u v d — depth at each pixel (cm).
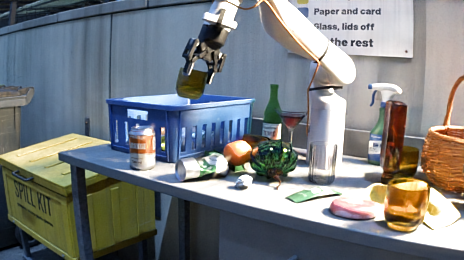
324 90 107.4
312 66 105.2
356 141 122.1
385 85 108.1
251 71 143.9
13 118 201.4
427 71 109.0
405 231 63.8
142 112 132.8
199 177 91.7
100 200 148.0
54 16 215.0
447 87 106.0
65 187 132.9
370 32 117.0
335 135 104.8
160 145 109.4
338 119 104.3
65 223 137.9
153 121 109.4
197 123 113.1
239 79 147.3
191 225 170.5
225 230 83.9
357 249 67.2
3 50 265.4
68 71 211.3
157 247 185.7
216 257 164.8
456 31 101.8
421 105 111.4
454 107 105.5
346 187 90.1
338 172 103.5
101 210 148.8
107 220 151.8
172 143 106.9
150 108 108.4
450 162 81.9
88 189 142.9
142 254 174.4
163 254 184.0
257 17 139.6
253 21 140.8
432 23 105.8
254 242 79.9
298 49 92.6
